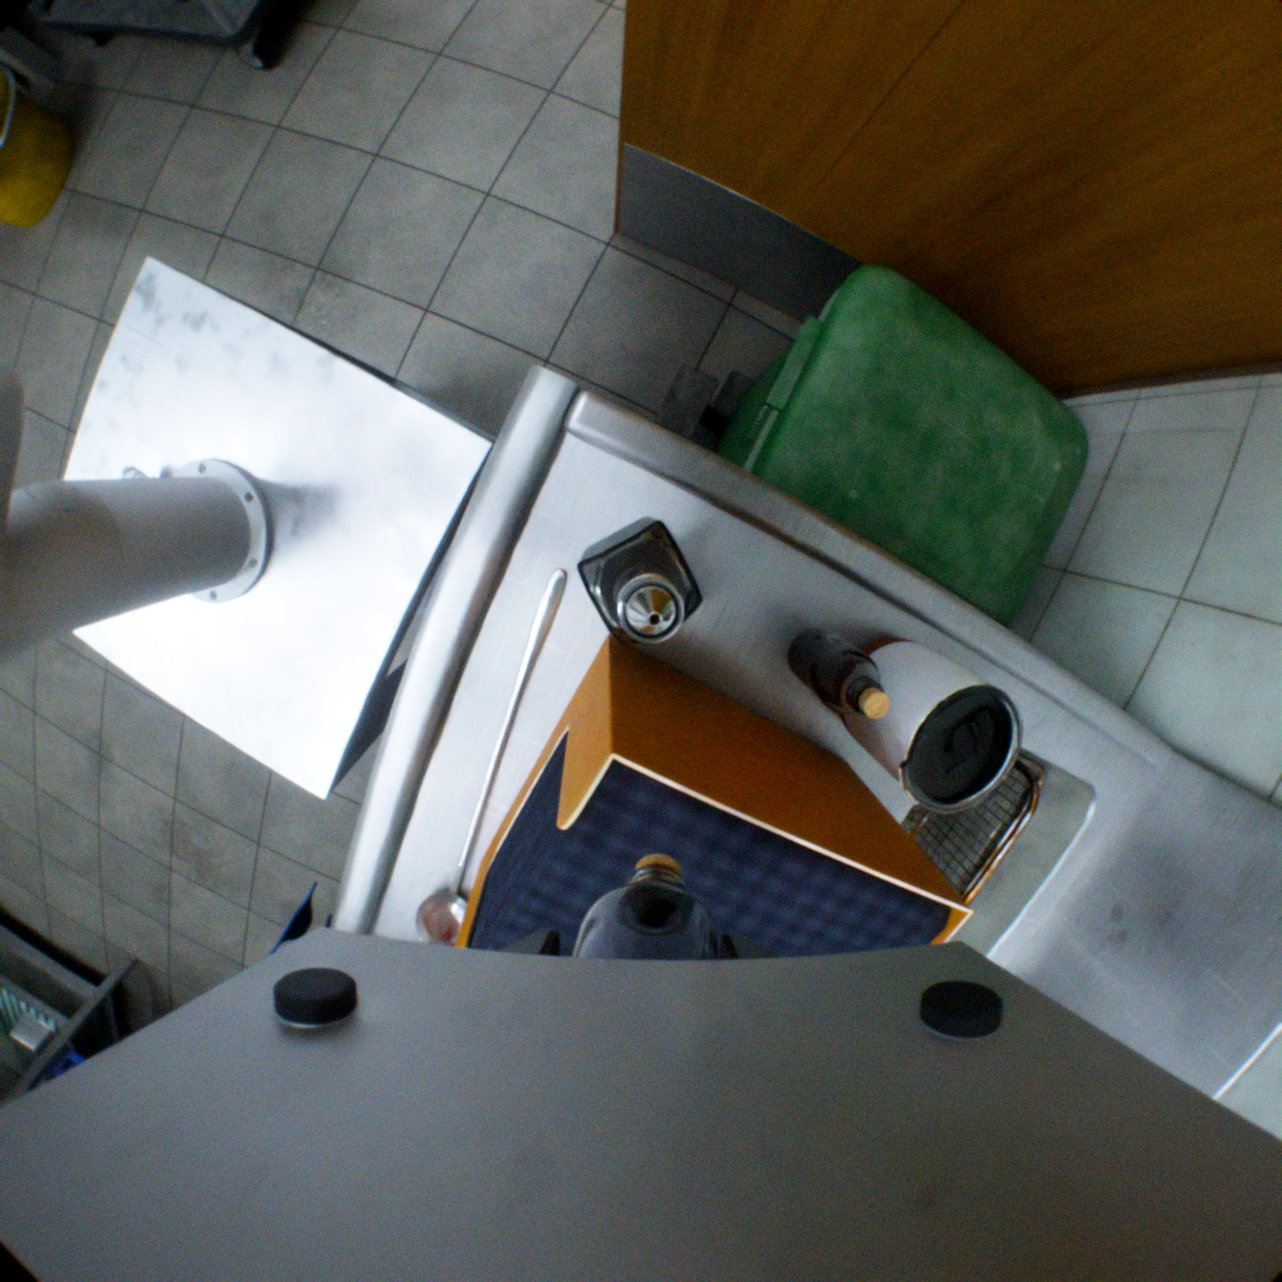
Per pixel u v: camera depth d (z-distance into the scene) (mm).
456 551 320
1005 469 594
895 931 241
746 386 1123
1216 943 313
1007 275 615
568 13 869
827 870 228
